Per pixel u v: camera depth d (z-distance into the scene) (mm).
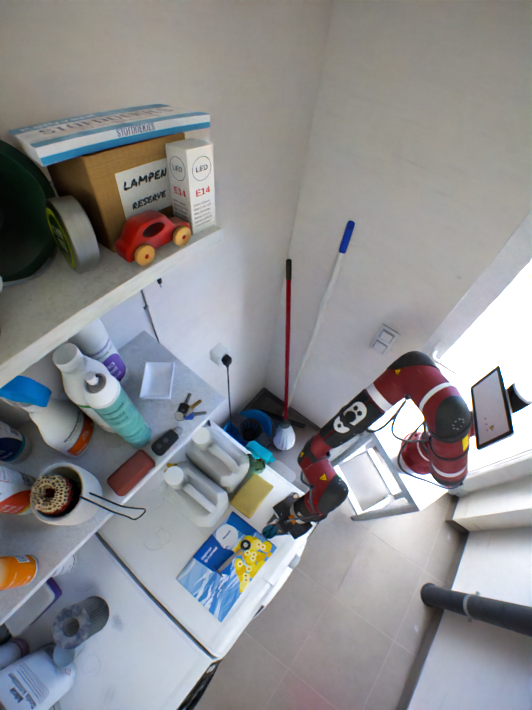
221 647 658
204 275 789
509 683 743
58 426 417
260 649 1178
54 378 537
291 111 639
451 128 539
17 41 218
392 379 678
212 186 251
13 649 540
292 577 1413
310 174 857
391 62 520
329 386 1567
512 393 735
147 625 666
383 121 620
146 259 234
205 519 697
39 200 209
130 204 230
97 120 203
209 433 782
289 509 807
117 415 400
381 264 913
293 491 966
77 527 421
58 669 534
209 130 498
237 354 1331
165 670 603
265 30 433
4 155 167
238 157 608
